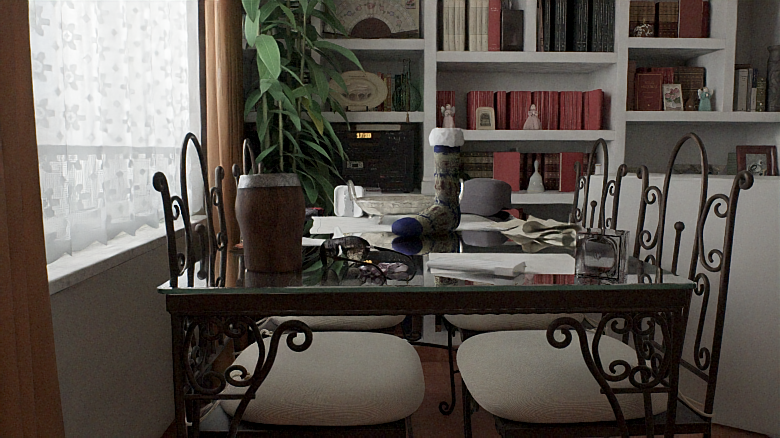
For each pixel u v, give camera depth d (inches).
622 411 44.24
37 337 36.91
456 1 103.08
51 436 38.20
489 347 53.14
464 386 67.85
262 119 90.41
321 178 91.07
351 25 105.65
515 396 44.65
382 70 116.48
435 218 60.78
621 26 102.96
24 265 34.17
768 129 113.28
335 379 45.76
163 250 74.11
